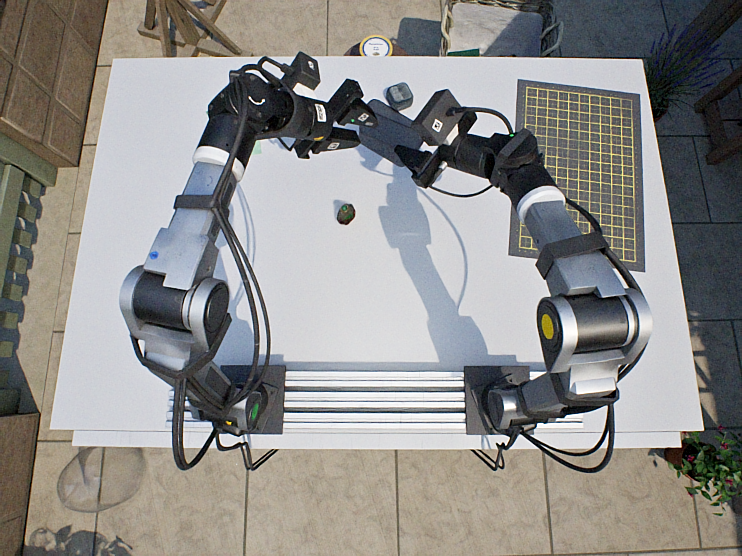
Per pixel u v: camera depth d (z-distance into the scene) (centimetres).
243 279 43.5
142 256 86.7
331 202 89.4
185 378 42.0
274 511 157.9
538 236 46.8
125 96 95.4
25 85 160.5
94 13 201.8
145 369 81.4
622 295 40.0
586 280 40.0
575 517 157.4
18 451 154.8
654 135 93.1
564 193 89.6
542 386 49.1
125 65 97.3
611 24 208.8
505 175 53.6
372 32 207.2
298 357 82.0
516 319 83.6
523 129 53.3
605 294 39.0
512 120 93.9
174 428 43.4
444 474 161.0
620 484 160.0
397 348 82.4
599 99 94.9
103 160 91.7
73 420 79.2
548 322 40.9
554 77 96.5
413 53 204.4
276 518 157.3
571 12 210.4
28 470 159.0
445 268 86.0
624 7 211.3
